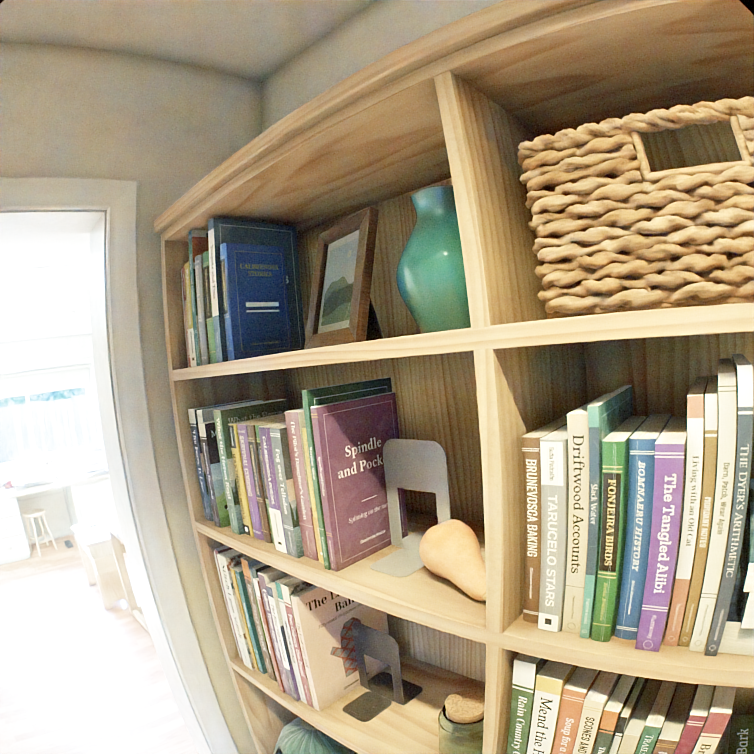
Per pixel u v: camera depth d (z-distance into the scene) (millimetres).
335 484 556
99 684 2042
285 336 741
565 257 327
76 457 4881
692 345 440
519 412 391
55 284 2456
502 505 367
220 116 873
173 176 804
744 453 242
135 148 737
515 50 304
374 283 755
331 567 559
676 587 287
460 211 360
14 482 4011
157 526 764
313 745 748
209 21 667
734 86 283
